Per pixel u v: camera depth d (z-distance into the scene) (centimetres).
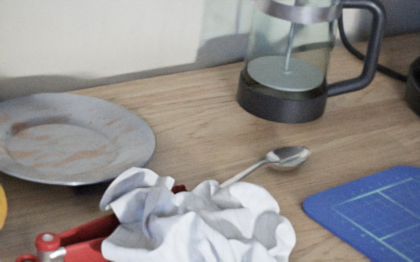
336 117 103.9
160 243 75.8
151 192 79.5
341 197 91.1
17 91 102.4
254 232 83.1
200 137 97.8
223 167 93.9
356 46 118.3
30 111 96.0
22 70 101.7
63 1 100.9
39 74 102.9
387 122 104.1
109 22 104.4
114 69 107.0
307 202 89.9
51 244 76.5
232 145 97.2
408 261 84.2
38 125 95.5
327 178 94.1
